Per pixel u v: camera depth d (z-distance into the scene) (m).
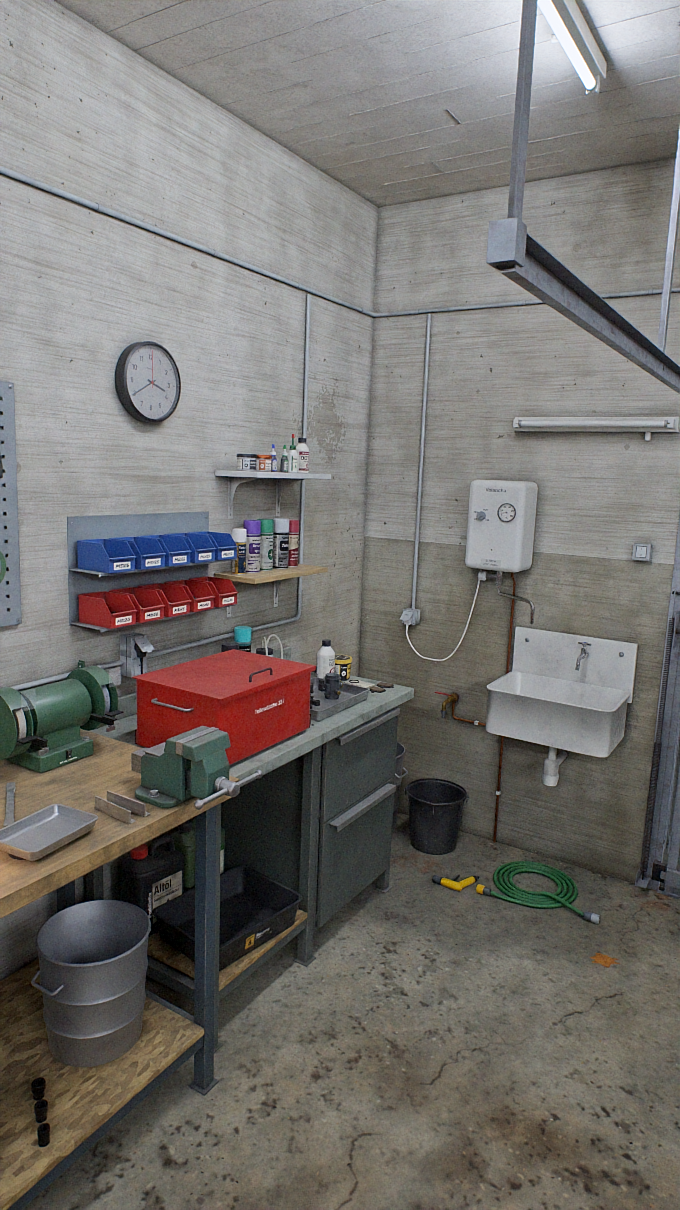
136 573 2.493
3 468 2.029
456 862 3.353
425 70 2.280
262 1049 2.233
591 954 2.740
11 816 1.687
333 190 3.168
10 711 1.843
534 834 3.448
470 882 3.159
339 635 3.648
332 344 3.299
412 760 3.744
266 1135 1.946
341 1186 1.815
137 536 2.454
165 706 2.112
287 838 2.650
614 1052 2.274
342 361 3.382
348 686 2.856
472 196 3.243
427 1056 2.230
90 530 2.313
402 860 3.352
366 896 3.057
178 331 2.524
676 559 2.984
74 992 1.842
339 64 2.264
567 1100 2.092
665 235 2.869
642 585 3.068
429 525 3.538
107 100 2.182
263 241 2.832
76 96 2.095
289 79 2.363
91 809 1.750
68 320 2.160
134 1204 1.751
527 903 3.024
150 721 2.189
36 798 1.795
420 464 3.504
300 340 3.100
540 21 2.013
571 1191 1.825
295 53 2.213
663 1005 2.487
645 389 2.972
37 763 1.936
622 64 2.206
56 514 2.205
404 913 2.949
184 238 2.476
